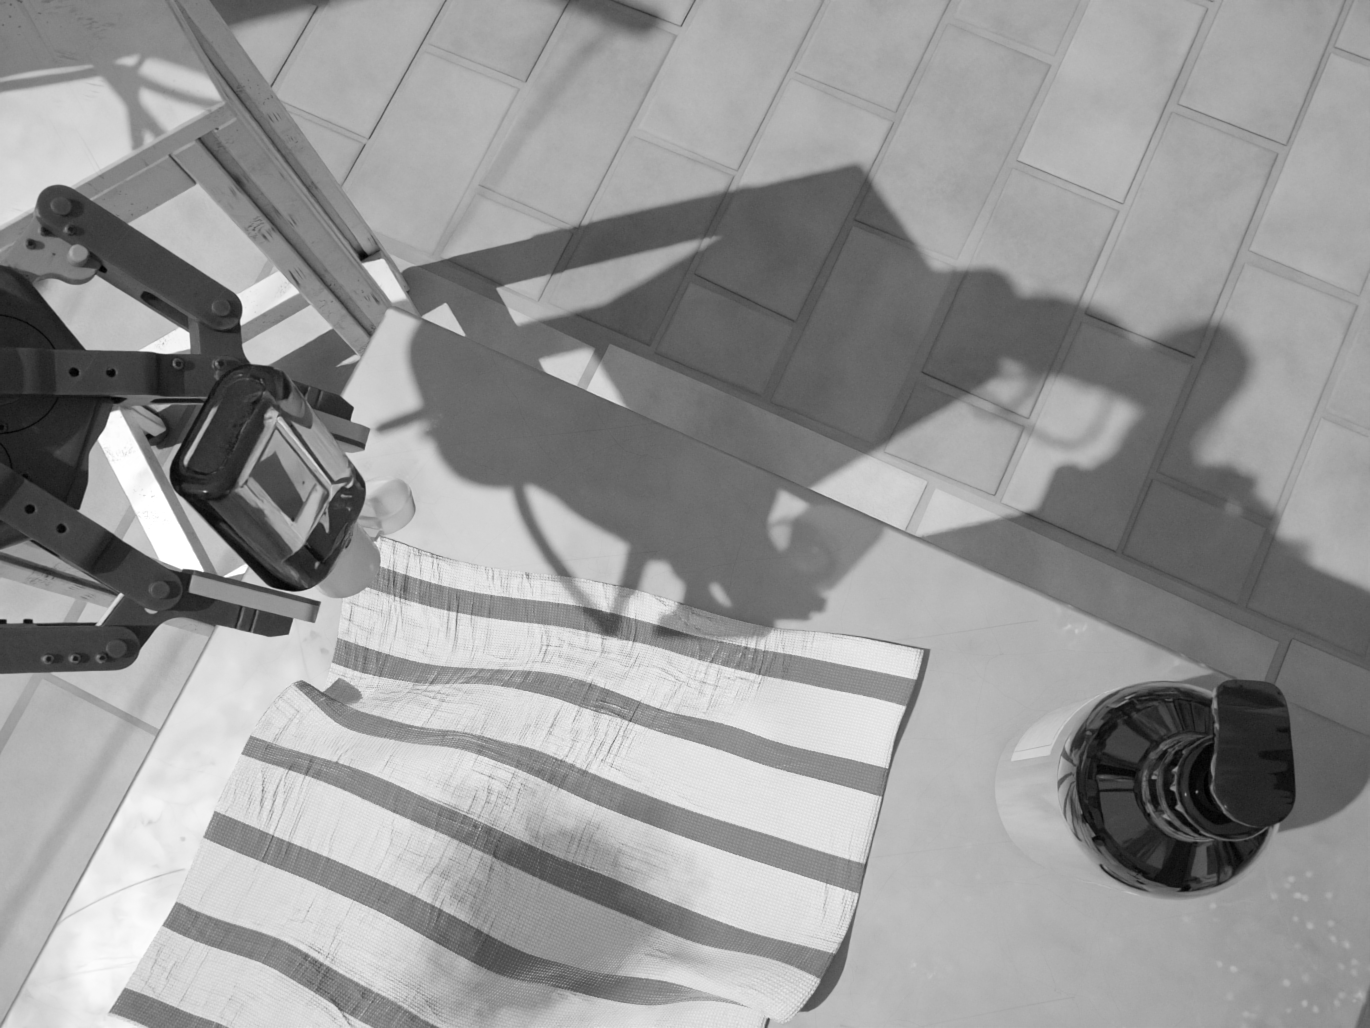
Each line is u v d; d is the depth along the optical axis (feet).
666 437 2.167
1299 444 4.836
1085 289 5.008
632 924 2.006
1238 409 4.873
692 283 5.087
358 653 2.114
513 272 5.131
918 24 5.262
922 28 5.257
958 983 1.970
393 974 2.004
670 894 2.014
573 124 5.248
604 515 2.145
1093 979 1.961
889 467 4.896
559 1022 1.938
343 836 2.056
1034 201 5.081
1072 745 1.530
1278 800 1.251
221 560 4.951
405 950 2.016
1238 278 4.985
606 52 5.308
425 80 5.319
